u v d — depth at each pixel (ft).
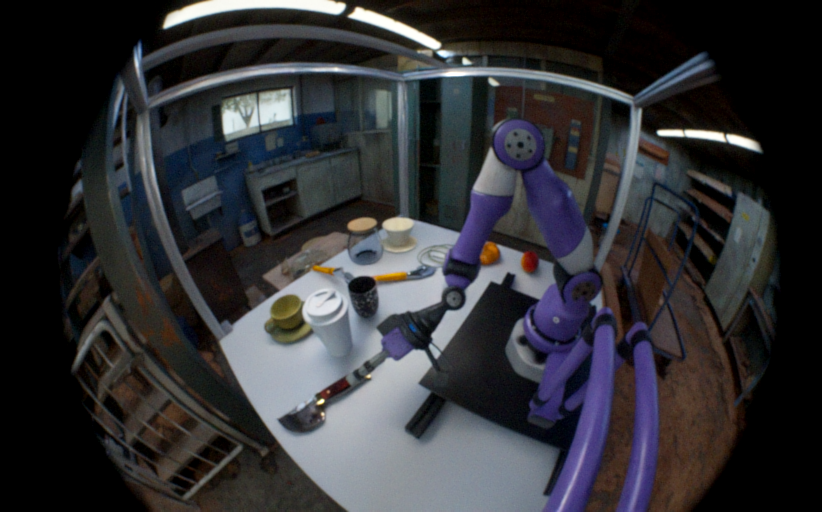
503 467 0.923
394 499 0.796
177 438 1.393
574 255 0.863
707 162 4.212
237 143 6.164
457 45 5.151
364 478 0.889
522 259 2.402
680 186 7.292
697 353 2.850
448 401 1.313
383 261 2.612
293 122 8.129
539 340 1.162
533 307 1.347
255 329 1.716
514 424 1.046
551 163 5.974
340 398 1.305
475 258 1.077
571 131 5.010
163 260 4.783
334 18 3.189
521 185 7.004
